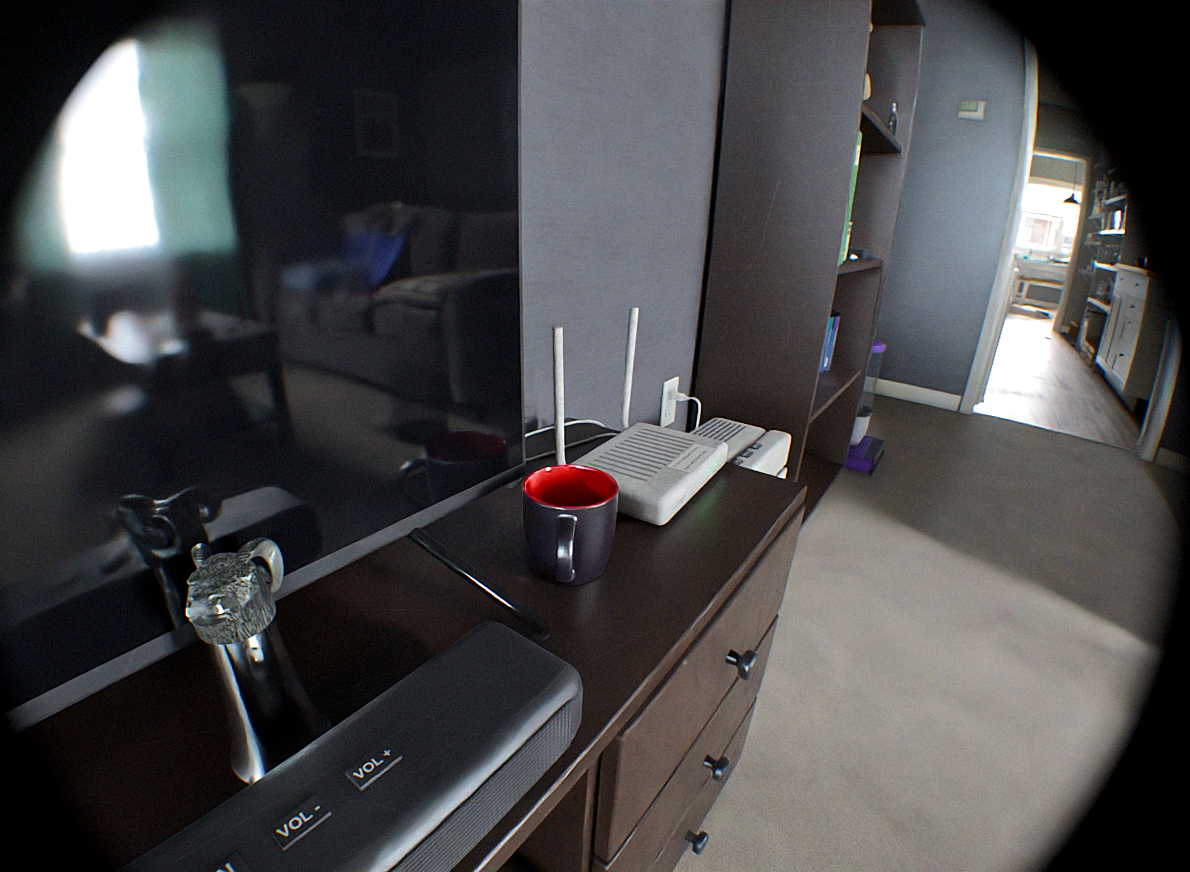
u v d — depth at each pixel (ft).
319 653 1.278
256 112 0.836
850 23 2.963
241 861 0.642
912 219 8.588
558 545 1.371
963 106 7.462
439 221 1.205
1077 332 17.188
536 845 1.514
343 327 1.092
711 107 3.585
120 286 0.756
